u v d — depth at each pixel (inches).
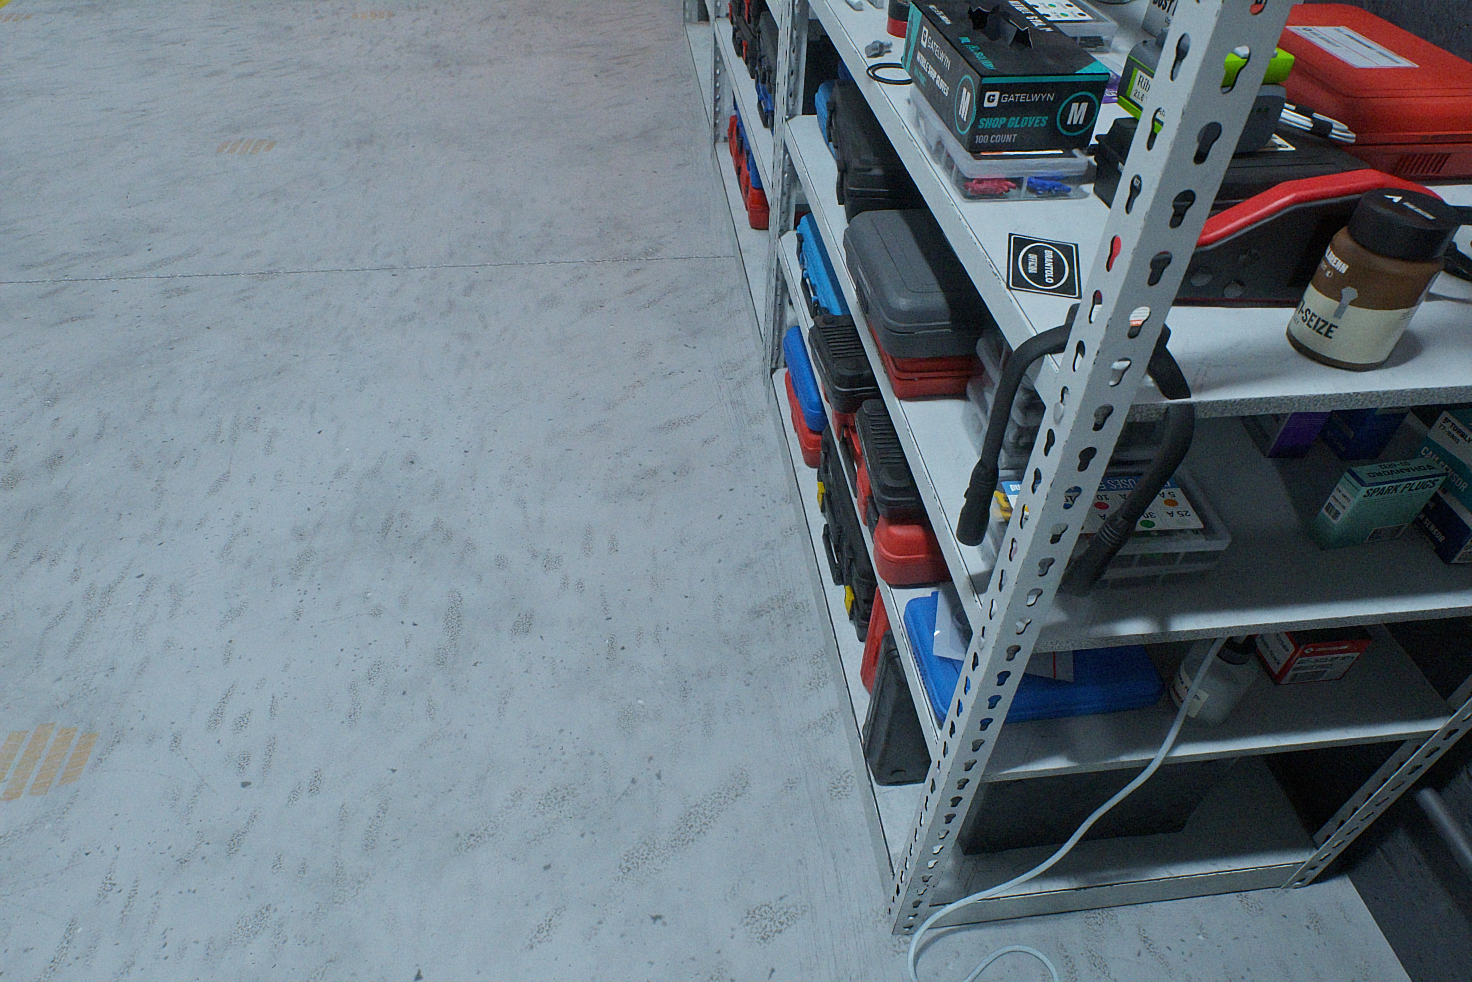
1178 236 21.17
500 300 93.67
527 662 61.27
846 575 60.64
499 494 72.94
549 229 104.86
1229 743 39.70
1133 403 24.85
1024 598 29.97
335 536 69.13
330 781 54.65
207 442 76.50
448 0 166.22
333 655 61.25
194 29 151.00
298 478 73.63
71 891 49.57
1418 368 26.44
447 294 94.21
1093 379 23.85
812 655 62.35
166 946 47.67
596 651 62.09
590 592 65.84
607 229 105.25
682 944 48.46
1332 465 39.47
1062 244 31.23
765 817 53.76
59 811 52.82
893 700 46.44
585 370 85.33
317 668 60.46
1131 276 21.78
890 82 41.81
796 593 66.31
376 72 139.17
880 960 48.15
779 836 52.94
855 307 48.32
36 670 59.73
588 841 52.40
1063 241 31.42
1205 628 32.76
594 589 66.06
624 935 48.71
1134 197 31.12
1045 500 26.84
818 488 66.49
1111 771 44.42
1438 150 34.26
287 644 61.79
